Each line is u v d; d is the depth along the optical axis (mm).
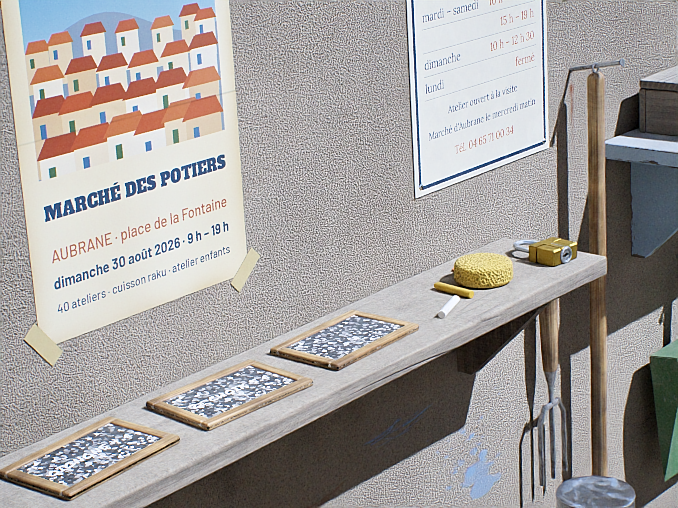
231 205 1753
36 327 1571
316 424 1926
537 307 1950
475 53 2049
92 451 1545
